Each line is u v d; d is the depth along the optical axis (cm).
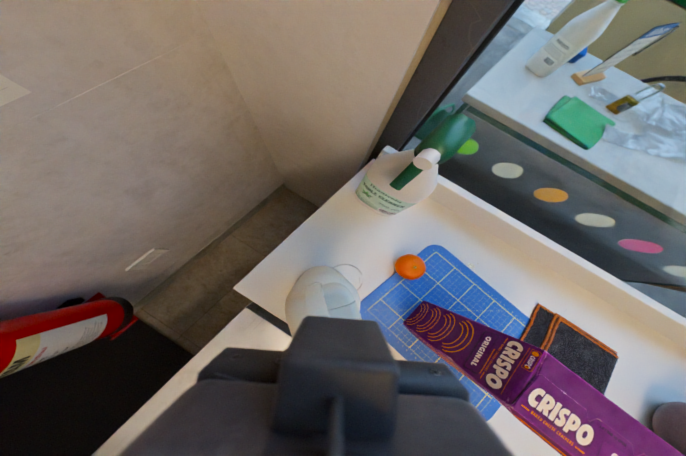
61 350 53.8
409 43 23.5
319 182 88.0
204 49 41.9
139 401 72.0
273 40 33.9
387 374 5.6
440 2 19.6
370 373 5.6
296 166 85.9
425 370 8.7
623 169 56.6
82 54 30.6
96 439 57.6
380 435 5.3
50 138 34.8
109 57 32.9
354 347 6.5
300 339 6.7
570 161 58.7
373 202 37.1
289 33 31.0
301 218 132.2
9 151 32.4
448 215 44.1
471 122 18.5
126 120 41.0
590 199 65.4
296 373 5.6
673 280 75.5
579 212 71.8
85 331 58.1
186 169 61.8
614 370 39.2
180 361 96.2
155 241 76.3
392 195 30.6
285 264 37.5
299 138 60.9
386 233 41.4
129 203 55.8
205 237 103.7
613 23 127.2
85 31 29.3
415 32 22.3
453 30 23.1
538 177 68.6
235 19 34.4
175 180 61.8
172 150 53.6
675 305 146.8
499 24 22.1
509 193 81.7
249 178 92.8
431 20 21.1
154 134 47.1
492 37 23.3
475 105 59.3
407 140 44.9
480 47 24.6
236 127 64.2
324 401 5.5
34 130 32.7
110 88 35.7
